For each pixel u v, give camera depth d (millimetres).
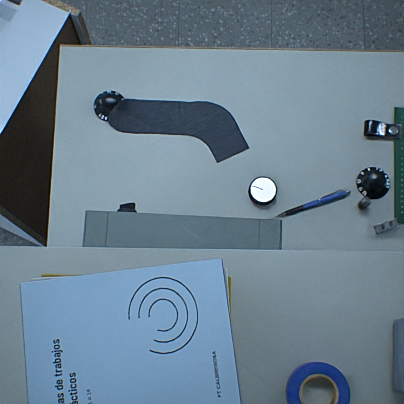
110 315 706
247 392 763
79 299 709
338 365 771
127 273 716
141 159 1257
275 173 1254
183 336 702
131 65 1297
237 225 1051
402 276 794
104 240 1043
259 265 794
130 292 711
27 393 689
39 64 1434
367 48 2231
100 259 794
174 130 1267
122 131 1266
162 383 692
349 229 1233
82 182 1246
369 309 785
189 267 718
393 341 767
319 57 1305
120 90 1286
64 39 1498
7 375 764
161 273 716
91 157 1257
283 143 1267
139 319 705
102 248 797
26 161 1607
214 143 1263
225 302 710
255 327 779
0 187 1527
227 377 694
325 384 766
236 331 778
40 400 687
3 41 1445
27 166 1628
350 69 1301
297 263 795
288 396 744
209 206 1239
